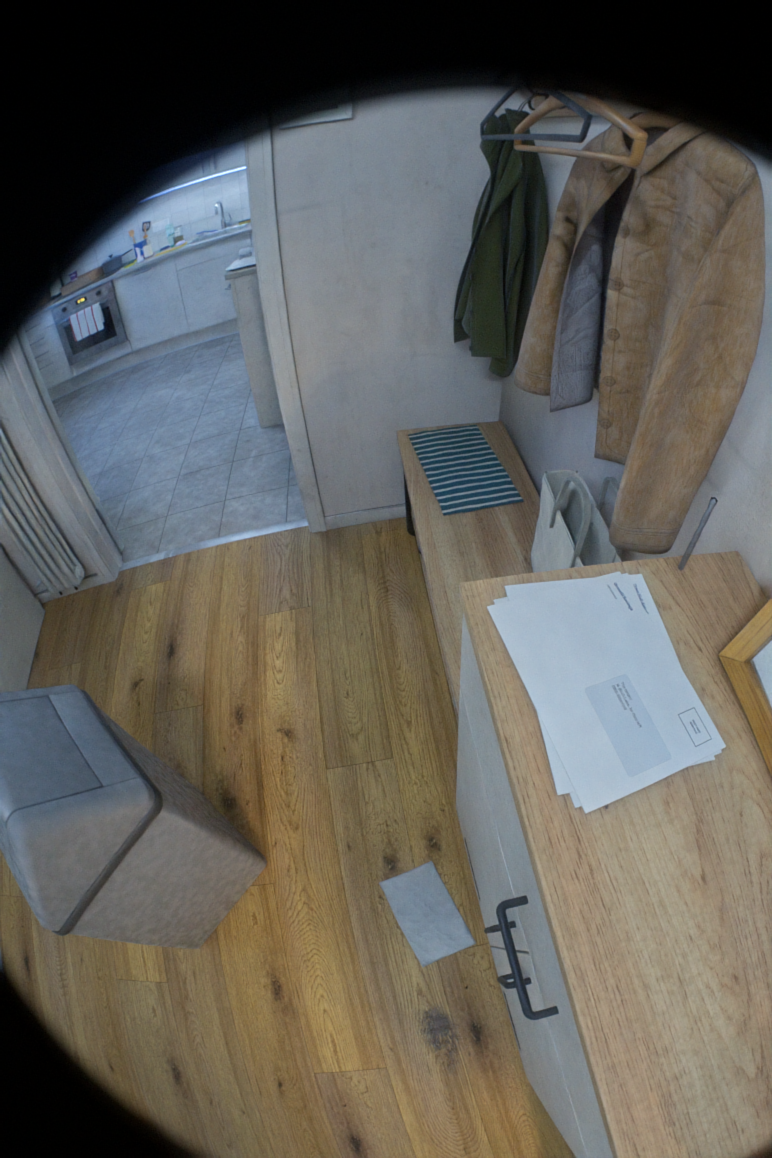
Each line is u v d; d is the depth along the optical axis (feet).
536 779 1.438
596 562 3.366
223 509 6.322
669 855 1.334
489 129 2.145
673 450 1.850
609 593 1.790
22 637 4.617
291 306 3.591
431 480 4.493
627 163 0.901
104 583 5.548
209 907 3.378
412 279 3.693
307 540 6.055
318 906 3.924
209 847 3.019
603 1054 1.027
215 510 6.310
